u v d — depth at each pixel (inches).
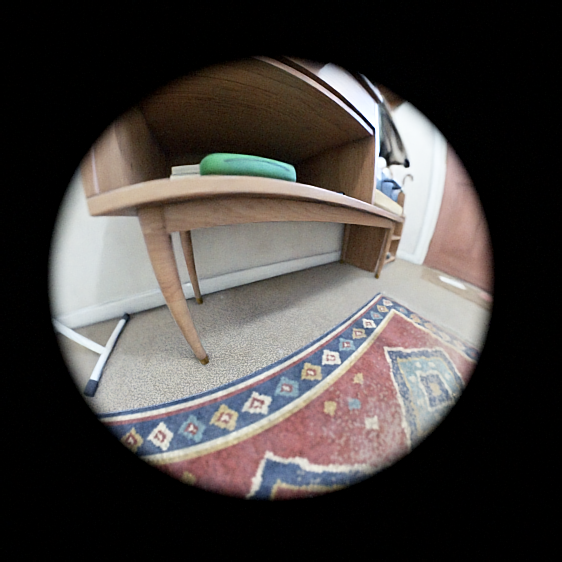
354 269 30.84
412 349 9.64
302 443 5.04
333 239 32.88
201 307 18.47
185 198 4.75
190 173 6.13
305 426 6.03
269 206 7.63
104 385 5.78
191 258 15.87
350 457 3.69
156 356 10.36
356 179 10.97
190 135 8.04
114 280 13.10
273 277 27.36
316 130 8.61
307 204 8.84
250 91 4.32
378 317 15.02
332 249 34.36
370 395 7.09
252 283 25.17
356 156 9.80
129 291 14.94
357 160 9.92
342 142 9.91
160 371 9.03
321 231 29.50
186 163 11.89
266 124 8.13
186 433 5.04
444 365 6.63
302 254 29.54
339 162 11.78
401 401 5.82
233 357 11.52
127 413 4.73
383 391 7.05
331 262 35.43
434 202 24.72
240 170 5.27
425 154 20.53
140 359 9.56
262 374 9.89
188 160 11.82
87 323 11.26
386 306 16.85
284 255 27.17
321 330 14.42
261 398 8.02
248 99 5.03
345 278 26.37
